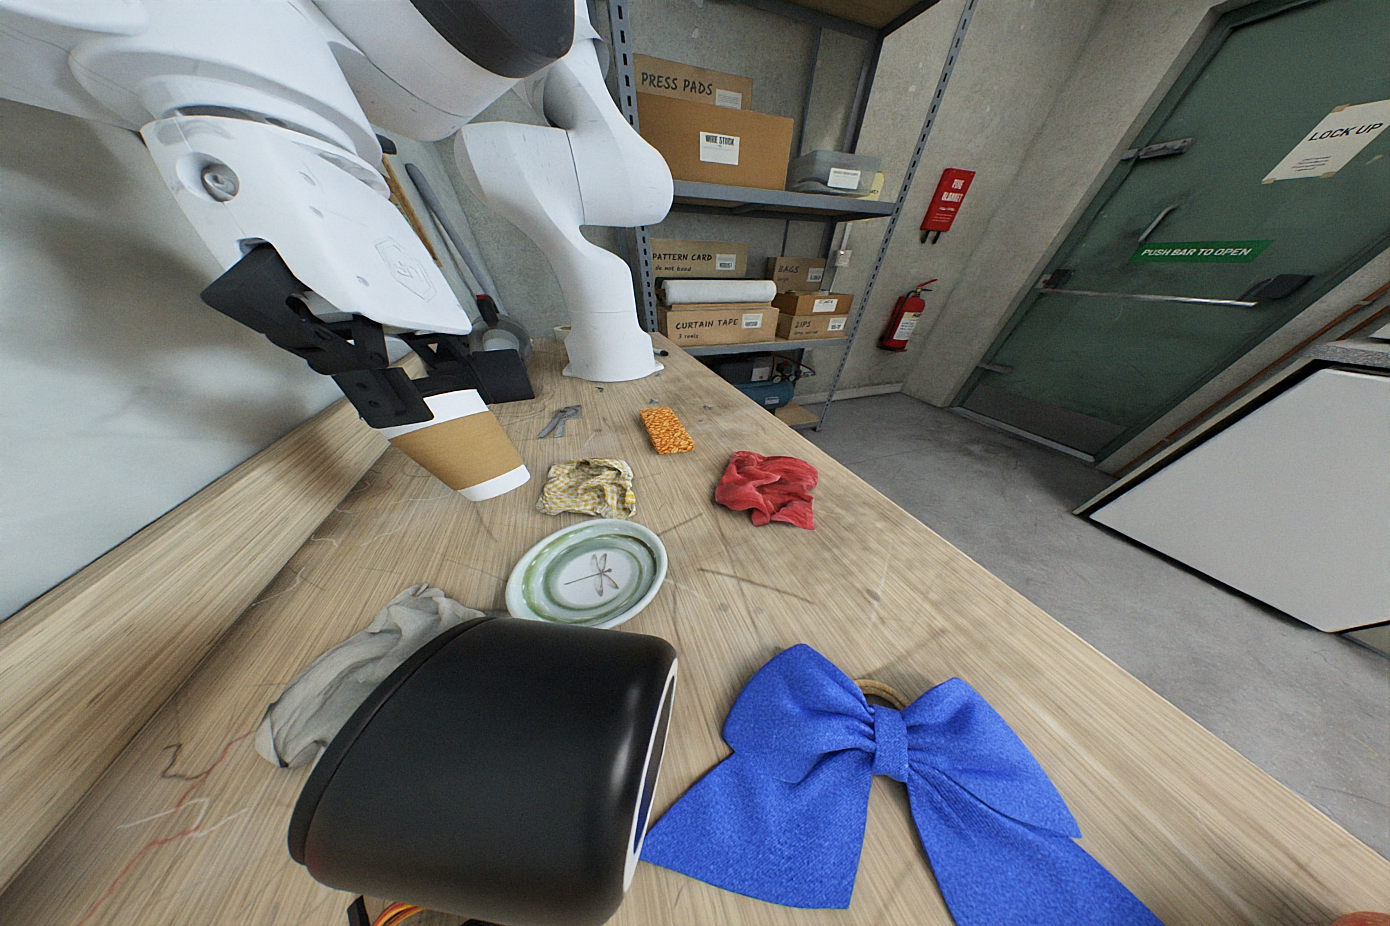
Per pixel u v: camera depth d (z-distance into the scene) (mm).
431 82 186
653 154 400
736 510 282
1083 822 127
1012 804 123
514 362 470
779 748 135
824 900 109
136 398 186
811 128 1255
